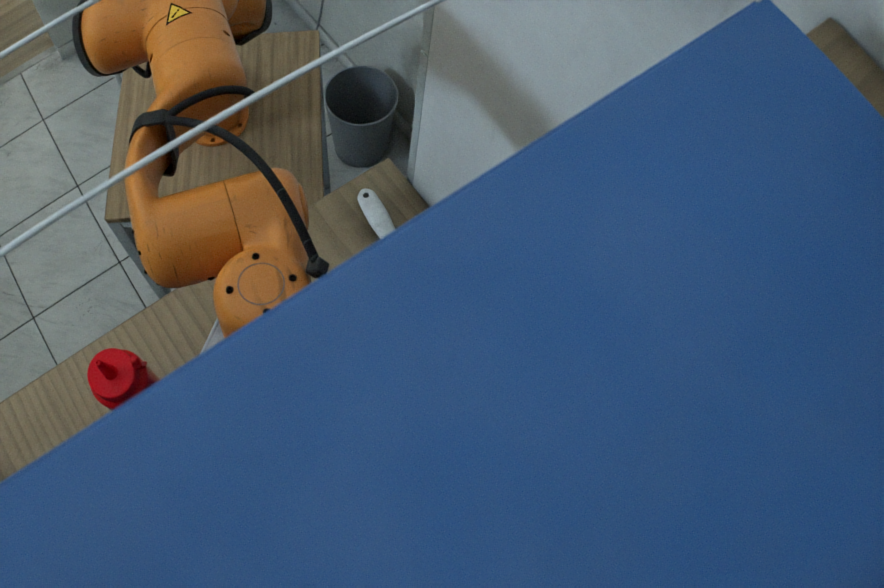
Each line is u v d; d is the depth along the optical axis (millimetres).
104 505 222
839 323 254
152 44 657
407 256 262
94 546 216
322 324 251
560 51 618
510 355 248
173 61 631
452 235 265
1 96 2249
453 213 269
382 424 237
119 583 212
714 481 230
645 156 282
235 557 218
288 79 343
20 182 2117
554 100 670
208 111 654
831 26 351
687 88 297
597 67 587
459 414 239
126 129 1327
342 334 249
